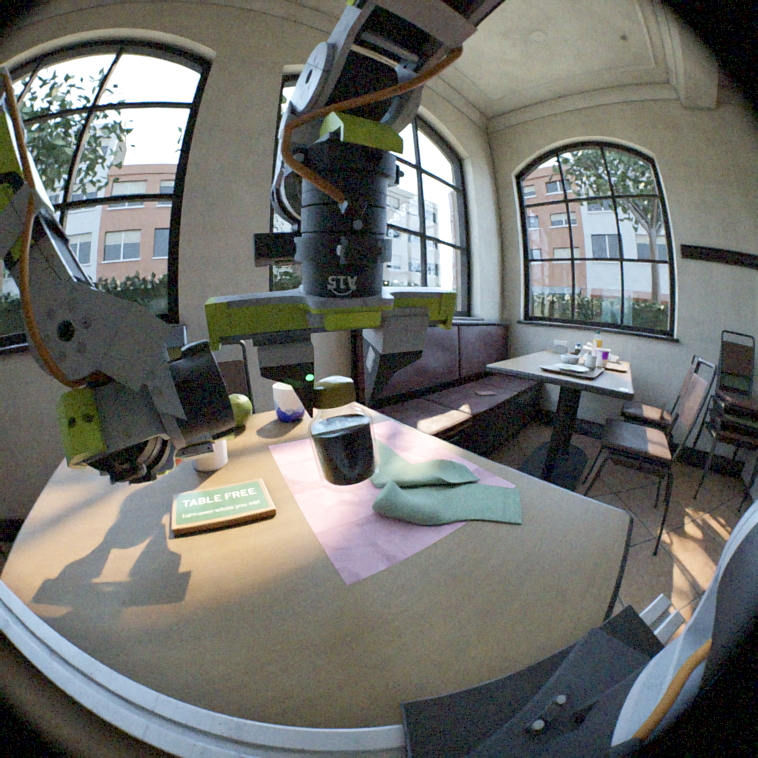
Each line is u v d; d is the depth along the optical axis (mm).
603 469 1249
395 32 83
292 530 276
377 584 201
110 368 113
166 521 258
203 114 786
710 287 686
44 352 81
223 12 545
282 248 221
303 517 300
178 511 268
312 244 146
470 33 65
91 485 283
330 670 115
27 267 66
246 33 693
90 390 120
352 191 133
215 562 213
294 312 174
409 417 1337
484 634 130
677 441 1010
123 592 141
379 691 96
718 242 519
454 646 126
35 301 81
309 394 202
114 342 113
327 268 154
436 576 203
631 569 500
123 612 120
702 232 630
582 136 1231
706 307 750
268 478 382
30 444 597
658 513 686
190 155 822
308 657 125
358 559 234
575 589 140
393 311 185
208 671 97
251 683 96
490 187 2087
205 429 167
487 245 2115
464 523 273
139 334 121
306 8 708
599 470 816
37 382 619
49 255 81
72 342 97
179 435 149
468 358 1966
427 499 316
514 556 207
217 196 941
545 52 729
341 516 303
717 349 696
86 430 107
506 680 66
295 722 69
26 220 59
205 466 381
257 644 132
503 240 2253
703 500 530
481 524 267
